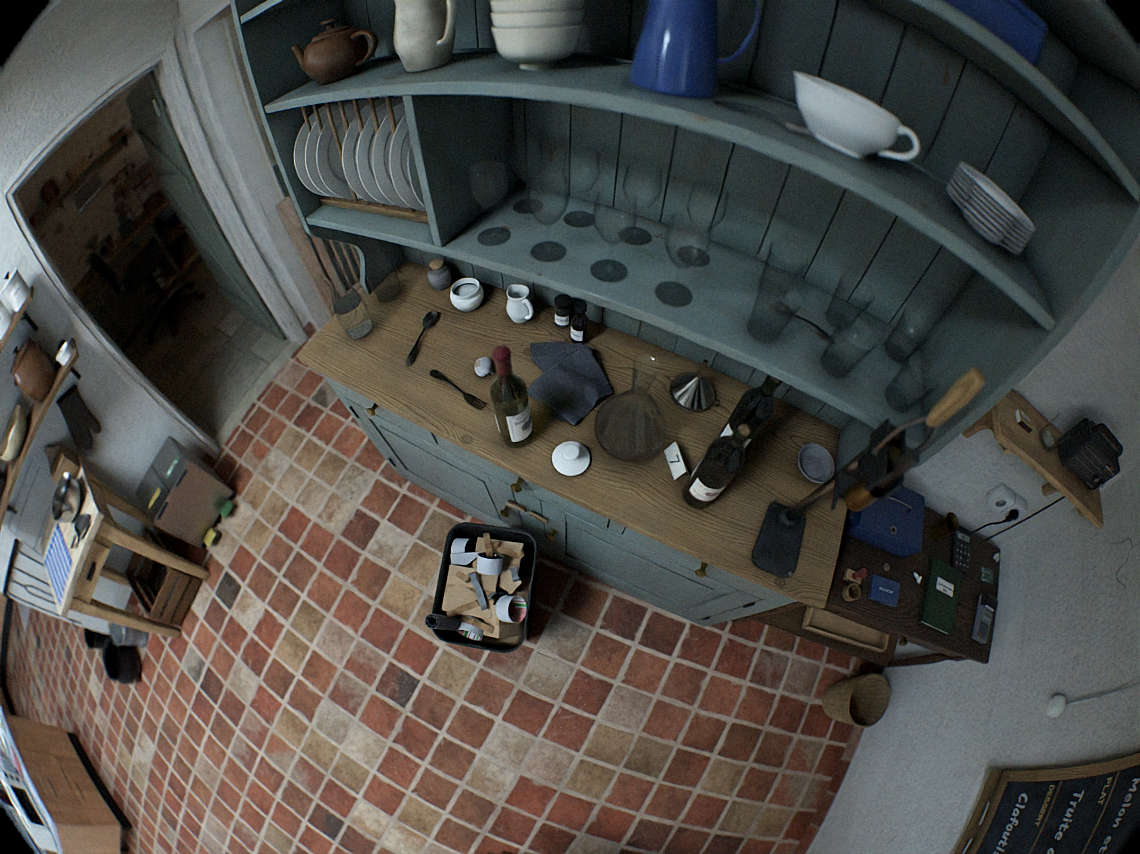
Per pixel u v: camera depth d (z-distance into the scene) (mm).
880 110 330
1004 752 504
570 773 1328
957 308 556
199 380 2181
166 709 1164
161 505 1311
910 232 541
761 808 1210
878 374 644
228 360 2261
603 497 929
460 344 1125
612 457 976
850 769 1179
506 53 425
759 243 744
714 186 690
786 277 752
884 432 539
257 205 1445
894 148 442
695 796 1266
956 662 977
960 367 518
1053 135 199
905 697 1154
